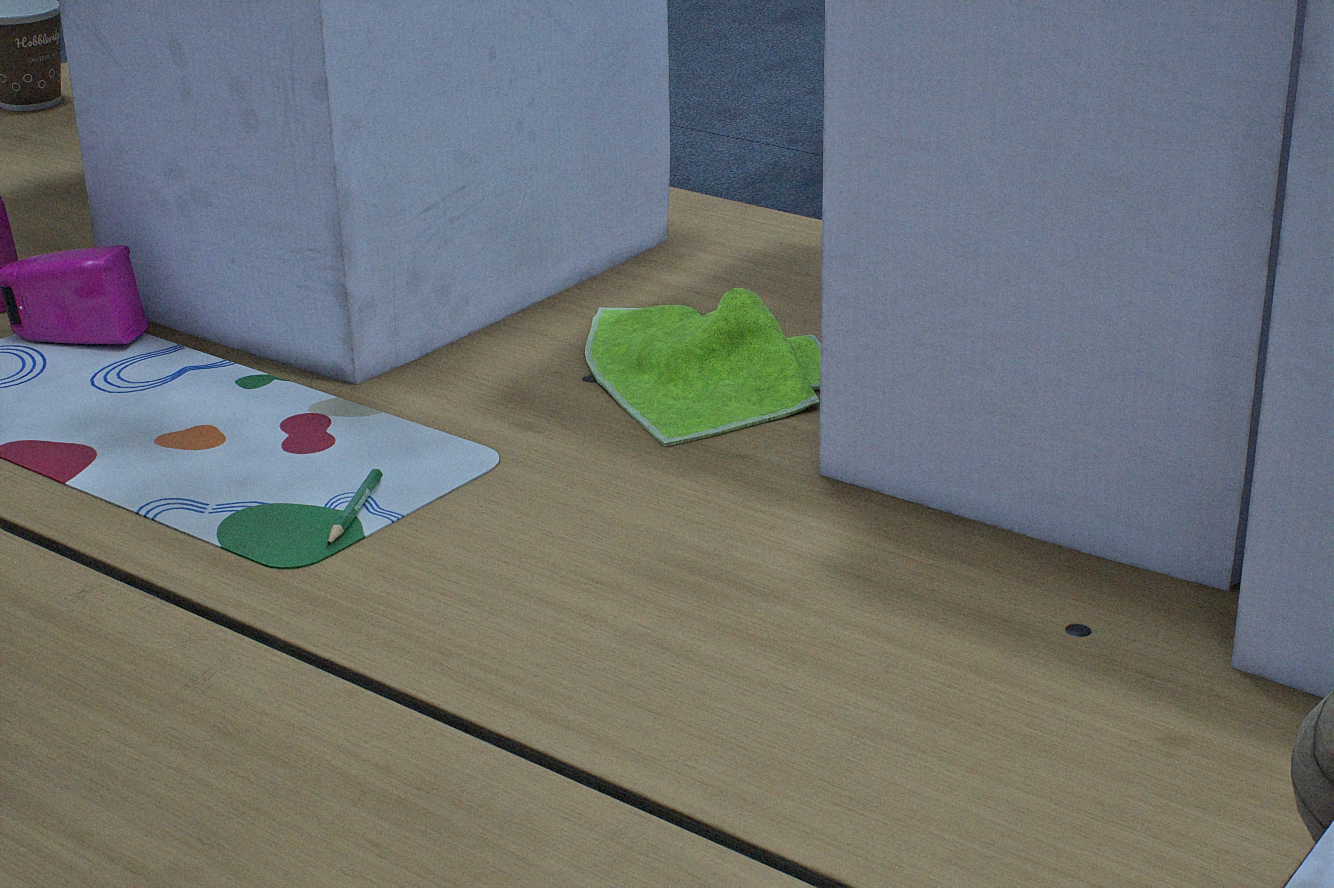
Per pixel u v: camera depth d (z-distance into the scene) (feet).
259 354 4.459
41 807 2.948
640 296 4.746
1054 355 3.470
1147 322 3.341
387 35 4.117
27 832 2.893
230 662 3.302
